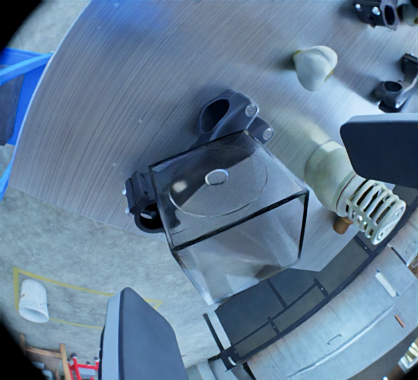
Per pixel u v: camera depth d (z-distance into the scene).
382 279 1.364
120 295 0.053
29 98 0.539
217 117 0.201
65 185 0.178
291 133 0.254
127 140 0.184
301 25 0.178
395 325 1.128
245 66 0.187
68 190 0.182
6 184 0.452
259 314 1.981
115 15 0.119
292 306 1.799
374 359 1.102
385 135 0.056
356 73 0.239
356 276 1.546
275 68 0.199
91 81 0.142
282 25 0.173
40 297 1.150
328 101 0.248
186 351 3.314
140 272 1.605
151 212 0.218
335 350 1.373
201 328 2.774
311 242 0.440
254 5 0.153
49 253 1.160
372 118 0.060
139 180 0.191
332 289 1.622
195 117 0.199
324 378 1.297
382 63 0.246
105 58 0.137
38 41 0.562
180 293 1.992
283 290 1.923
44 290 1.252
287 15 0.168
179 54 0.160
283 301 1.873
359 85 0.253
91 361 2.451
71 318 1.627
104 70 0.142
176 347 0.054
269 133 0.189
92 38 0.122
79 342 1.958
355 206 0.236
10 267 1.048
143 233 0.250
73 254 1.252
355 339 1.299
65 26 0.591
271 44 0.182
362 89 0.259
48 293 1.336
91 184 0.191
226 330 2.145
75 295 1.471
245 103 0.165
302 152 0.279
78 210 0.198
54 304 1.432
